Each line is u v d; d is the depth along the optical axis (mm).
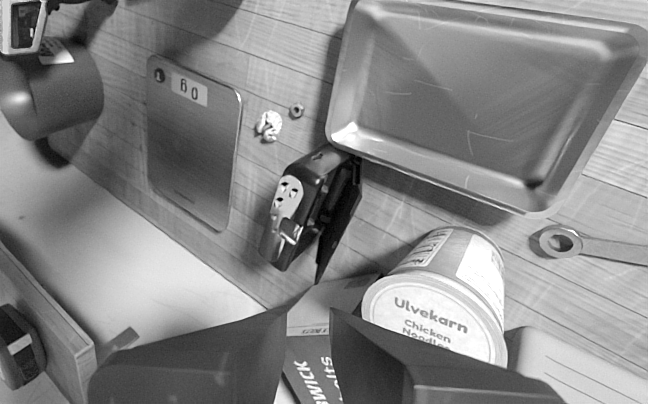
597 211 258
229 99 405
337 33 325
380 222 366
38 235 593
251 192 461
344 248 404
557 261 284
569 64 239
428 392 68
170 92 460
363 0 279
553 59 243
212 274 581
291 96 377
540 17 219
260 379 99
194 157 476
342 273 418
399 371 76
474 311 225
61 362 351
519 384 68
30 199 662
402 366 75
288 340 356
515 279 307
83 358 323
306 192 297
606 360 288
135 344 466
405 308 255
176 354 76
